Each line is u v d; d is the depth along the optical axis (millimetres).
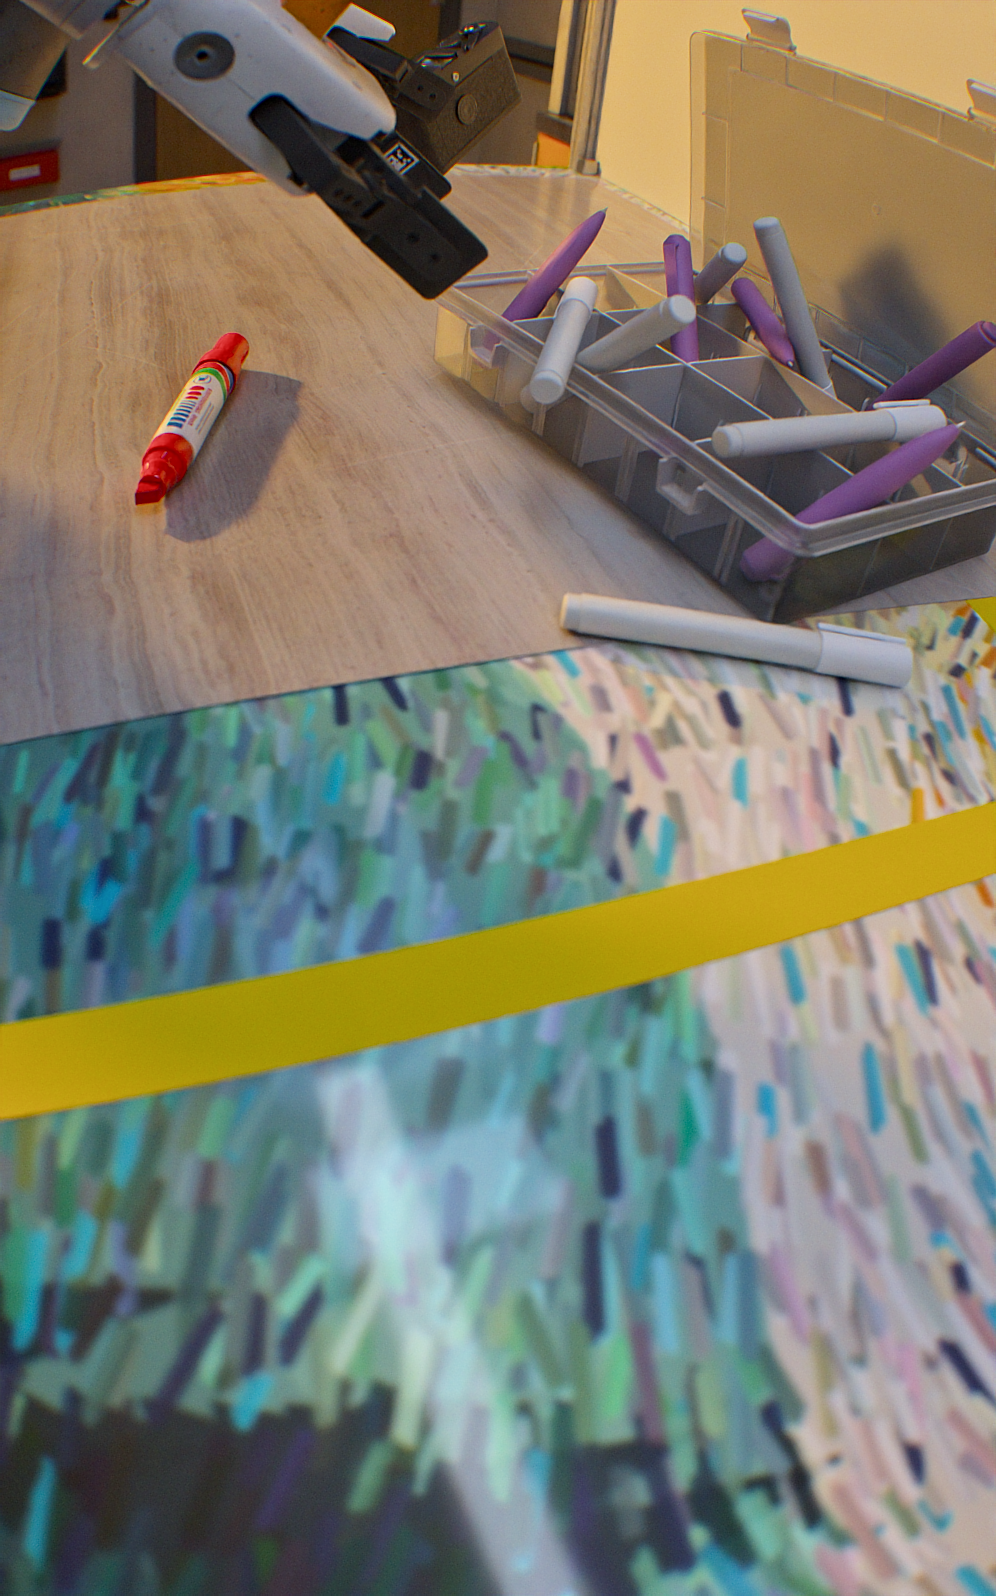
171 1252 218
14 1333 197
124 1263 214
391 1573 169
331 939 287
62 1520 166
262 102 293
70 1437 181
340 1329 210
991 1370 205
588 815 328
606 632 384
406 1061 262
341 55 322
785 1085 265
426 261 353
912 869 323
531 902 302
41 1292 205
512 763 341
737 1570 172
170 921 285
